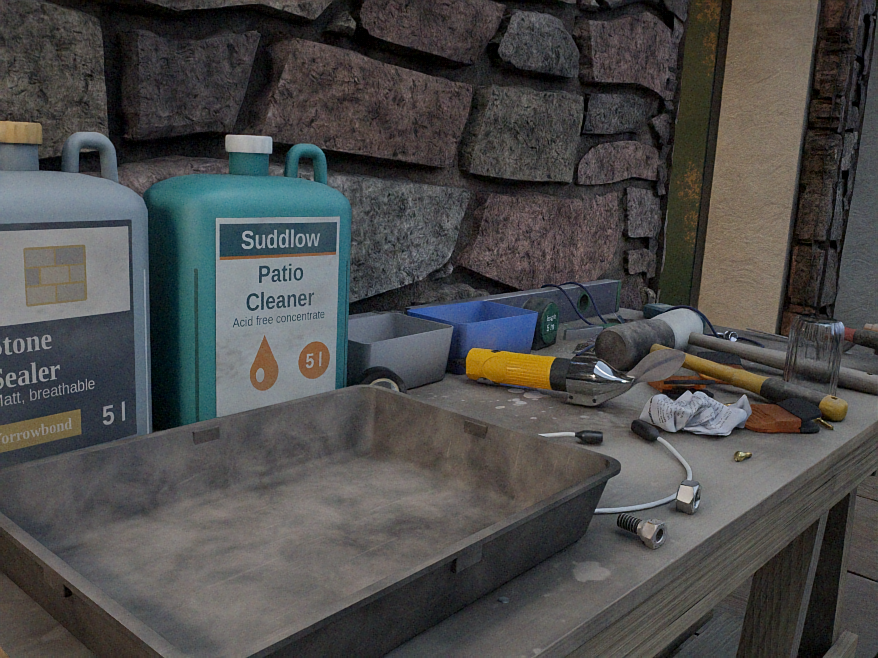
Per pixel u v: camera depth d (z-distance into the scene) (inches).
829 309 109.21
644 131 66.98
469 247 53.34
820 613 50.05
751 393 41.38
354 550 22.70
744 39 105.44
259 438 26.97
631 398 39.37
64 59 32.66
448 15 47.12
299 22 41.17
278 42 40.47
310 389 32.41
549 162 56.69
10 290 23.64
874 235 143.14
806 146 102.36
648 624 23.70
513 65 52.54
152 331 30.83
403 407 29.48
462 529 24.35
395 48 45.48
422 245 49.87
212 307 29.12
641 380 36.49
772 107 104.07
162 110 35.47
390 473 28.34
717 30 107.75
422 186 48.81
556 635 19.24
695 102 110.85
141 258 27.05
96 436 26.57
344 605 15.69
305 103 41.35
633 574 22.33
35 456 25.06
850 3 96.96
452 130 49.29
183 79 36.03
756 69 104.86
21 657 17.26
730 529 26.13
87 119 33.59
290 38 40.06
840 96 99.57
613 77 60.41
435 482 27.77
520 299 52.76
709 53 108.80
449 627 19.35
